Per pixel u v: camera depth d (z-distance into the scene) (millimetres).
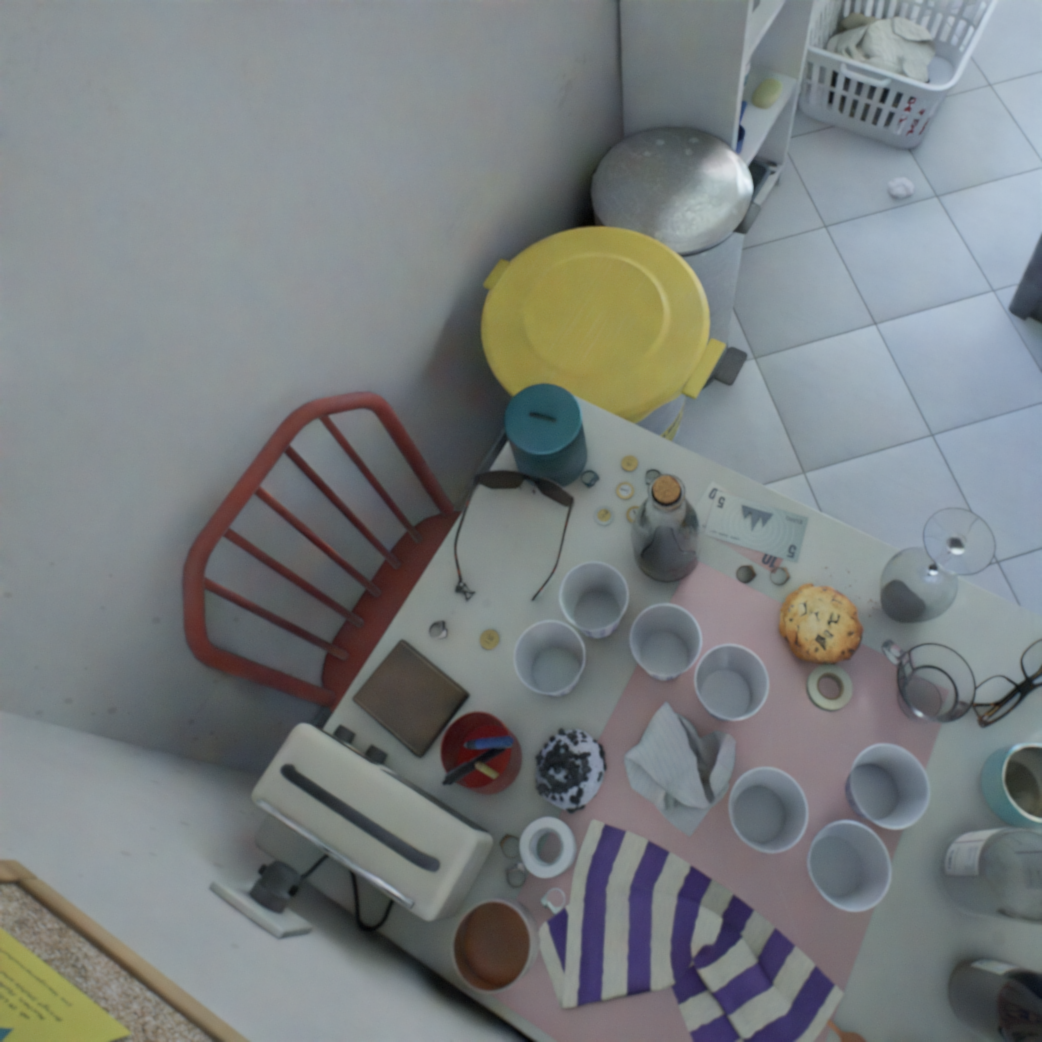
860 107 2336
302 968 755
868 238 2274
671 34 1606
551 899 983
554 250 1547
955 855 914
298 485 1336
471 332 1654
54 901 545
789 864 986
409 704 1069
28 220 768
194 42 844
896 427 2033
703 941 924
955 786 1013
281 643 1496
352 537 1567
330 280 1194
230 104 915
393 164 1213
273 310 1113
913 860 982
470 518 1192
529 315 1480
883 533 1922
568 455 1129
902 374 2093
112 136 807
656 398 1411
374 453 1510
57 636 1010
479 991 880
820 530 1159
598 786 1013
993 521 1920
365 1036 690
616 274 1508
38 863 637
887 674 1072
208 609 1259
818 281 2223
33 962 465
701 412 2076
